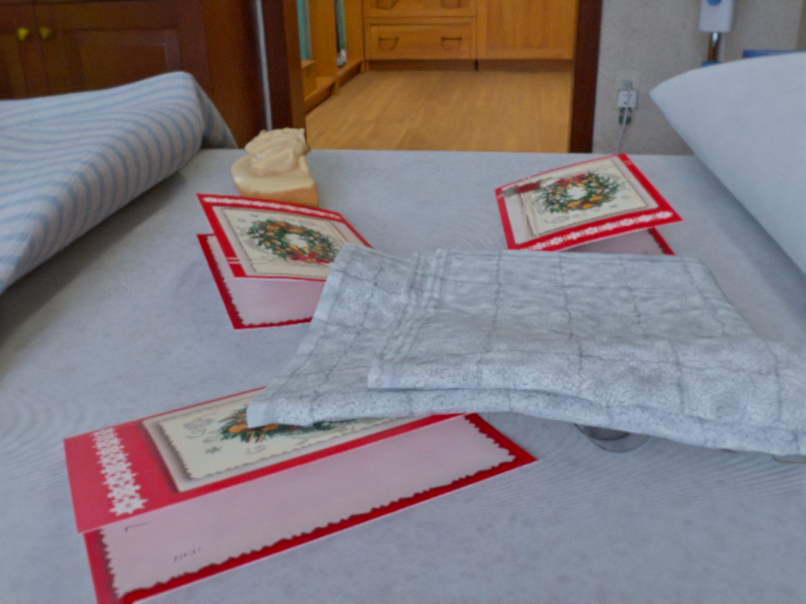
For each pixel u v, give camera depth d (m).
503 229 0.601
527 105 3.852
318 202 0.652
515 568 0.284
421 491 0.320
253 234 0.525
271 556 0.293
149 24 1.926
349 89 4.392
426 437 0.360
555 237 0.549
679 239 0.587
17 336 0.465
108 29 1.950
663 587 0.273
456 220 0.638
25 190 0.525
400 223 0.635
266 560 0.291
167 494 0.272
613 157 0.675
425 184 0.733
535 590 0.274
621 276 0.485
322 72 4.199
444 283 0.477
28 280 0.545
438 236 0.605
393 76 4.780
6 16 1.969
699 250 0.566
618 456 0.344
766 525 0.300
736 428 0.309
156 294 0.517
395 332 0.404
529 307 0.437
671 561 0.285
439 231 0.615
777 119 0.516
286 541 0.295
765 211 0.495
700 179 0.725
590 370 0.313
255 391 0.386
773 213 0.475
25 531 0.307
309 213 0.612
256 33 2.294
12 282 0.501
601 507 0.313
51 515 0.316
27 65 2.017
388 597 0.273
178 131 0.714
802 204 0.435
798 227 0.430
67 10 1.940
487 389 0.310
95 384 0.411
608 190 0.601
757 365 0.319
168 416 0.363
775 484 0.323
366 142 3.214
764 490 0.320
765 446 0.305
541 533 0.300
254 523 0.307
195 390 0.404
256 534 0.300
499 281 0.482
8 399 0.399
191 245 0.600
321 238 0.552
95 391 0.405
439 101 3.997
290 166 0.652
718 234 0.595
